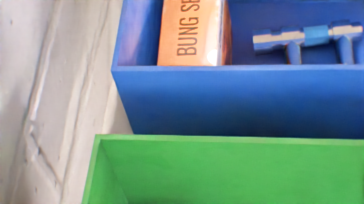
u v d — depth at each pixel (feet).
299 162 1.306
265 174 1.352
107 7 2.221
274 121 1.473
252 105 1.437
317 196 1.396
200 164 1.350
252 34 1.895
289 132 1.499
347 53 1.775
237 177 1.372
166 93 1.432
